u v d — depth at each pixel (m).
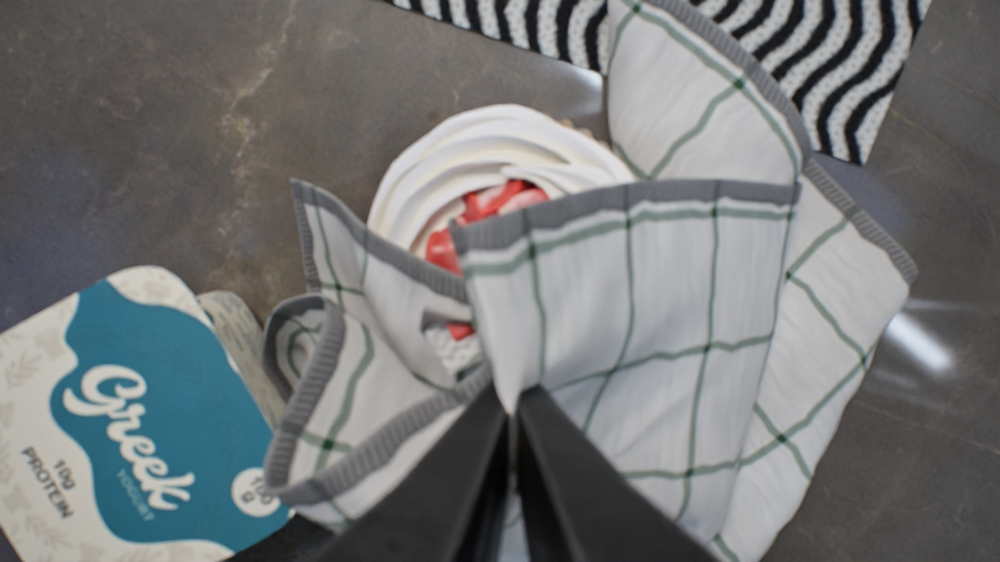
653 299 0.147
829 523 0.208
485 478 0.093
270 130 0.200
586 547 0.077
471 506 0.084
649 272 0.145
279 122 0.200
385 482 0.119
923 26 0.194
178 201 0.203
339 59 0.198
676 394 0.165
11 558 0.215
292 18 0.197
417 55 0.197
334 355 0.147
